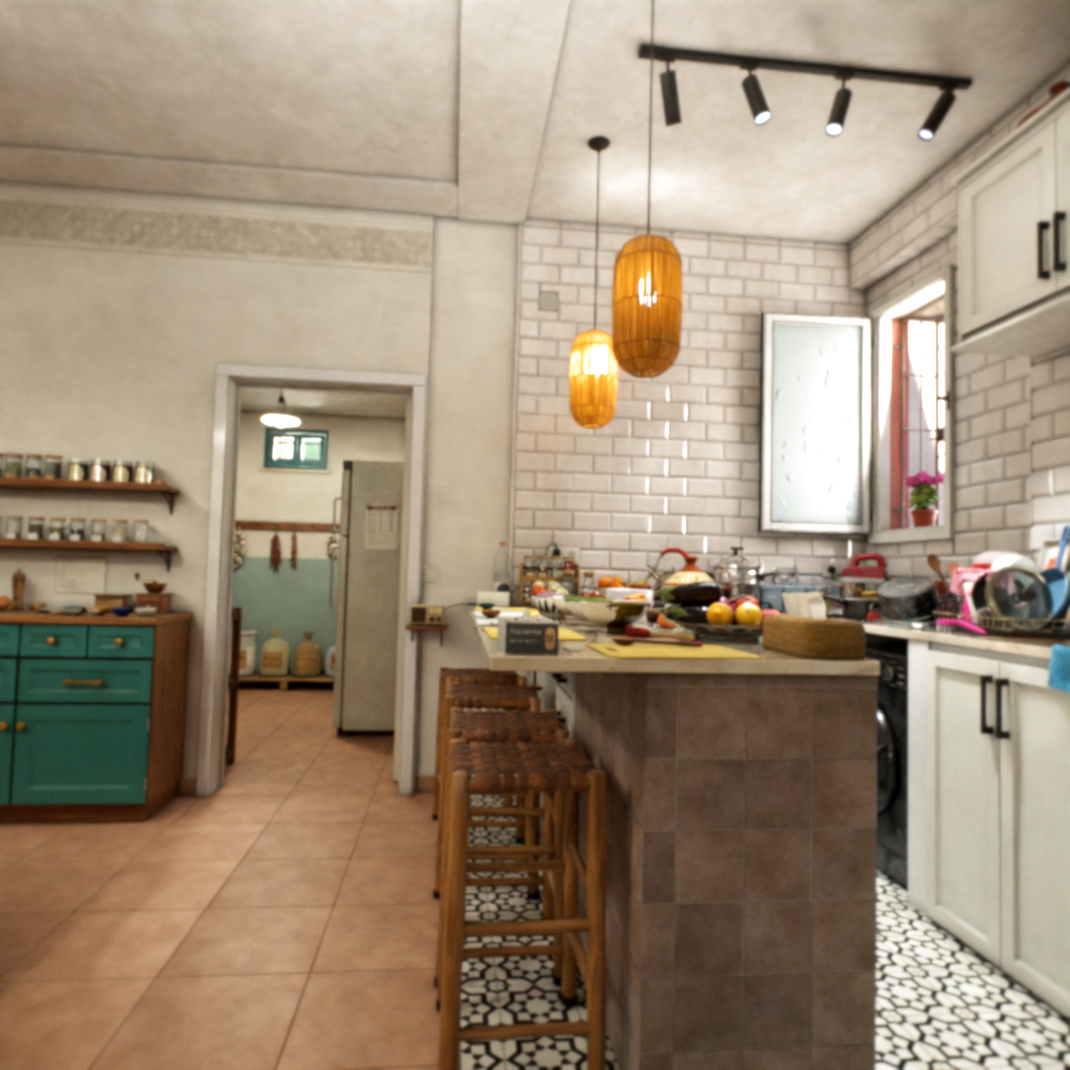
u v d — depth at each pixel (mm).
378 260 3745
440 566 3747
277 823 3186
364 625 4851
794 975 1530
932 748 2436
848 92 2626
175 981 1957
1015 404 2938
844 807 1558
